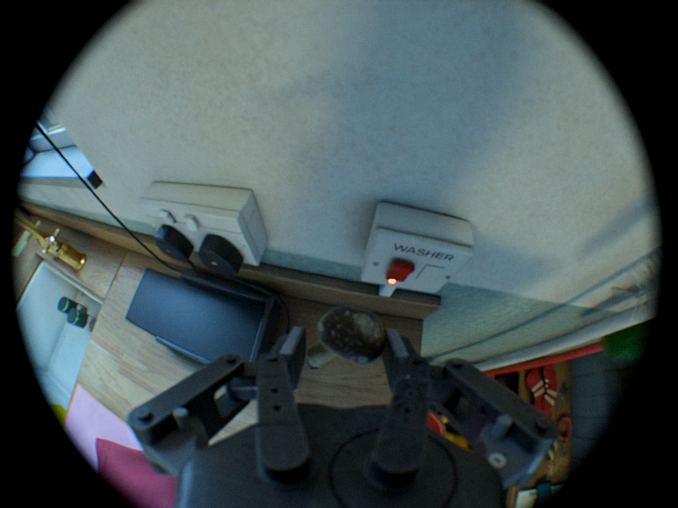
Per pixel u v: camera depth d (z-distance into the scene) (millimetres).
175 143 165
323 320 114
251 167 183
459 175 150
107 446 187
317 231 246
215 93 123
